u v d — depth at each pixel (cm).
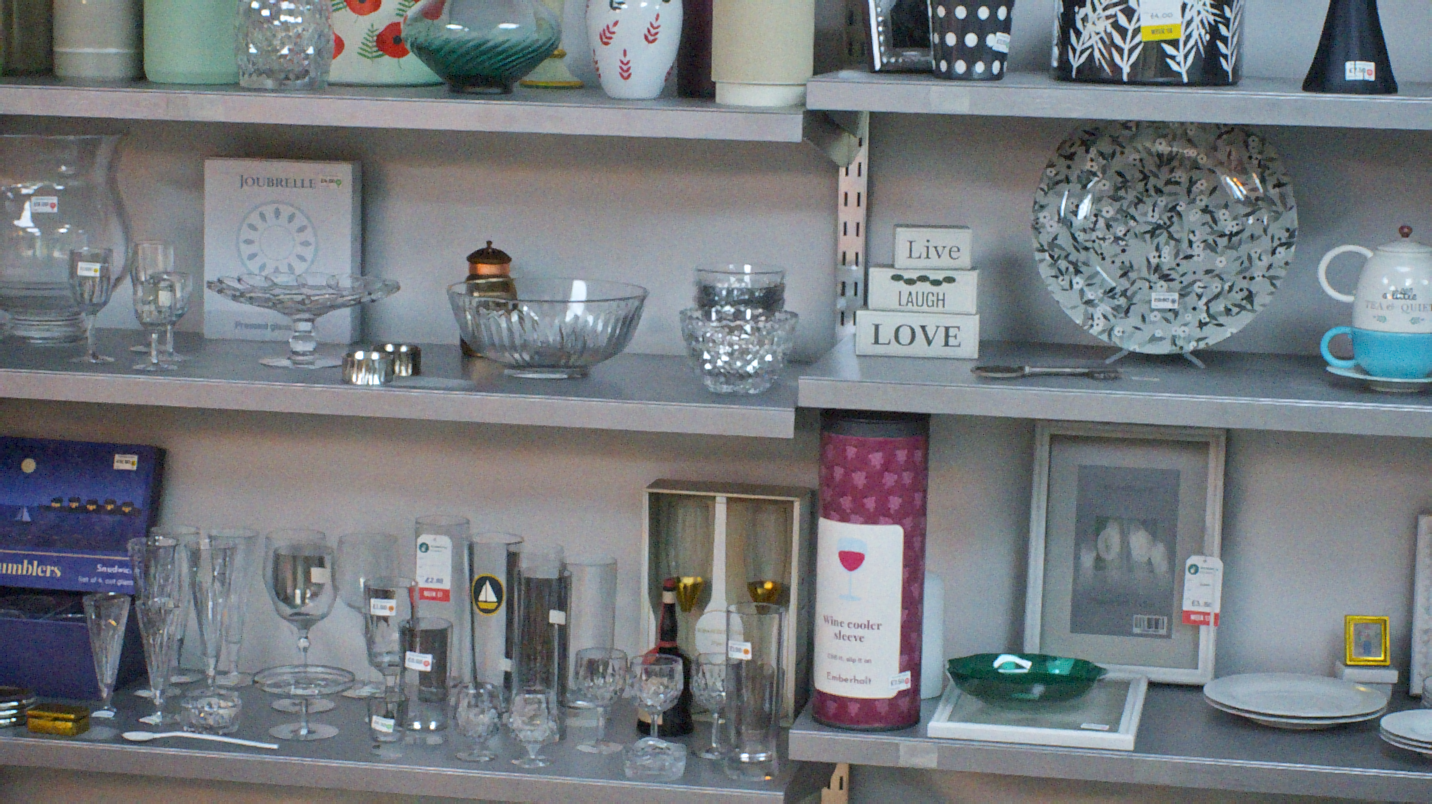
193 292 364.1
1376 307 312.5
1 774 376.4
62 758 335.4
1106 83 313.1
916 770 356.1
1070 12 314.9
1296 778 311.9
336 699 355.6
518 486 360.1
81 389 329.5
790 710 347.3
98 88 324.8
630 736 342.5
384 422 362.0
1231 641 347.8
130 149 363.1
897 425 316.6
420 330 359.8
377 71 337.3
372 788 329.6
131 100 324.3
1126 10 310.7
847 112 335.0
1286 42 338.2
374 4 336.3
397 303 359.8
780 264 351.3
